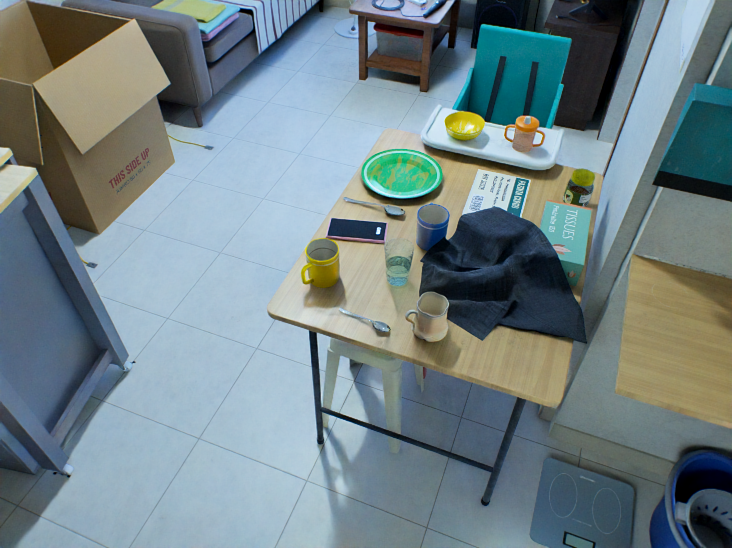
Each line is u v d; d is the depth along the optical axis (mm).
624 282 1420
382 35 4054
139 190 2837
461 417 2023
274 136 3205
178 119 3323
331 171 2988
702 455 1676
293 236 2654
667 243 1302
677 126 1092
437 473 1885
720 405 1079
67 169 2405
